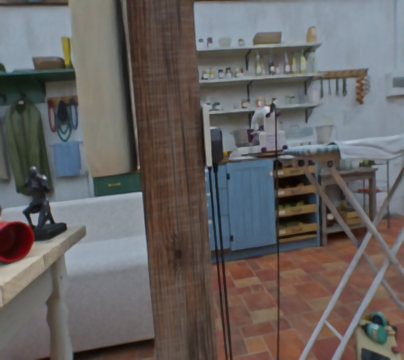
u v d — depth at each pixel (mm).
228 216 2435
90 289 1351
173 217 414
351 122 3138
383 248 928
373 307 1573
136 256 1400
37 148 2508
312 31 2820
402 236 964
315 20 2991
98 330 1370
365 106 3154
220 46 2732
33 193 731
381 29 3113
